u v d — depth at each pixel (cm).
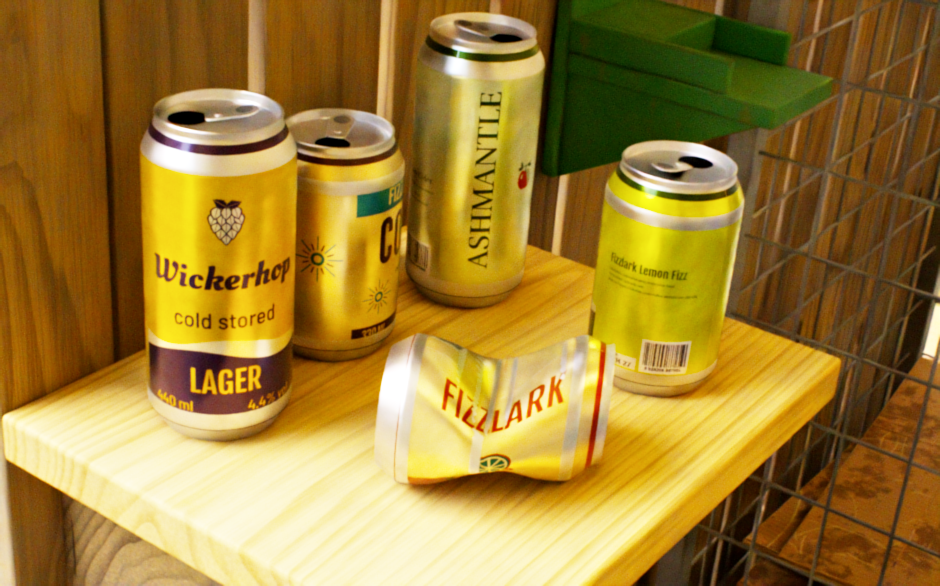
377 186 69.2
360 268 70.7
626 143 95.5
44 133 63.8
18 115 62.3
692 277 68.9
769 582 142.8
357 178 68.5
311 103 78.5
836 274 161.6
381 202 69.8
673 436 69.5
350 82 80.7
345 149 68.2
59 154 64.8
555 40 95.8
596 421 62.5
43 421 66.9
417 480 62.3
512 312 79.6
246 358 64.0
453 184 75.8
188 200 60.3
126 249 70.7
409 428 60.6
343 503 62.8
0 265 64.2
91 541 71.7
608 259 70.4
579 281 83.6
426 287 79.2
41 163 64.2
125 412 68.0
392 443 61.0
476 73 73.0
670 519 64.2
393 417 60.8
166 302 63.0
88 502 65.1
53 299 67.4
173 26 68.5
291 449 66.2
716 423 70.8
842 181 153.0
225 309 62.6
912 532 146.4
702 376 72.3
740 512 162.0
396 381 61.1
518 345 76.4
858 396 185.6
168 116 63.9
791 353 77.7
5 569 71.6
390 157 69.8
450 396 60.8
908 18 153.5
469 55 73.0
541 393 61.7
